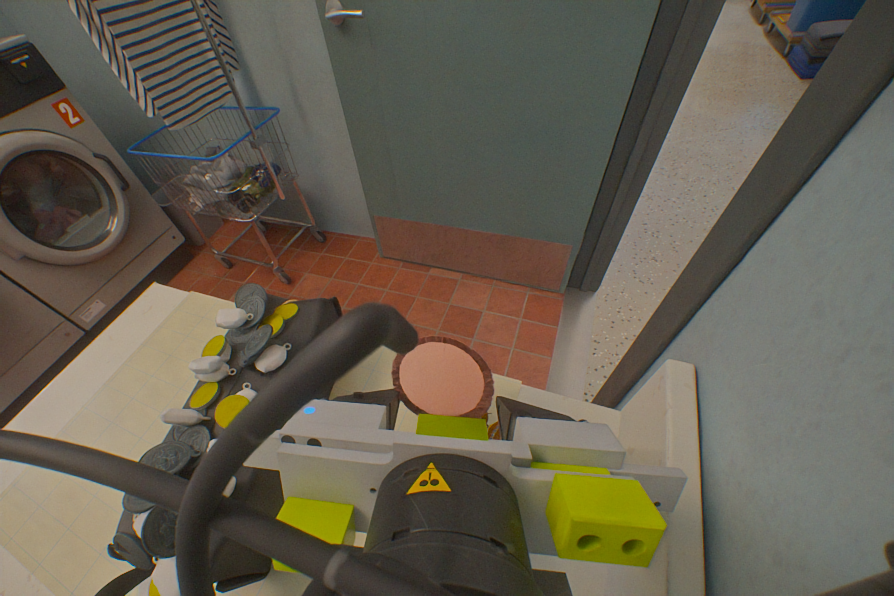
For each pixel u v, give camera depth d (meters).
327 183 1.701
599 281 1.403
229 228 2.162
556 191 1.129
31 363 1.410
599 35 0.788
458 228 1.416
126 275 1.677
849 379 0.120
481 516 0.102
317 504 0.142
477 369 0.208
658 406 0.225
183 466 0.225
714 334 0.219
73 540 0.300
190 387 0.385
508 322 1.429
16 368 1.368
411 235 1.555
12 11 1.582
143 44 1.028
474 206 1.304
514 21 0.831
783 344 0.157
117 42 0.972
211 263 1.968
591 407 0.309
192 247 2.097
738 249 0.204
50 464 0.072
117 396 0.392
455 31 0.896
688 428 0.202
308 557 0.060
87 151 1.381
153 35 1.050
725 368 0.198
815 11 2.389
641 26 0.747
